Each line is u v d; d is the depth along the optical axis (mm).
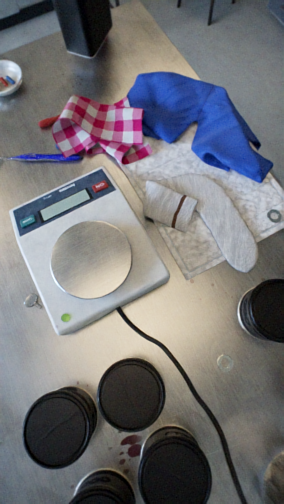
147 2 1882
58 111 551
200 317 433
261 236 463
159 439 341
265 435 386
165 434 357
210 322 430
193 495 322
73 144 515
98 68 580
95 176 476
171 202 468
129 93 556
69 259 400
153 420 344
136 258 414
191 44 1766
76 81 571
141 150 510
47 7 1851
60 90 566
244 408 396
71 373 415
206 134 509
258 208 477
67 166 515
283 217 471
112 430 392
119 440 389
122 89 562
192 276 447
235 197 484
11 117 550
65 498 371
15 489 375
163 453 335
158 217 463
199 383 407
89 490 327
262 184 490
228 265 455
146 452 337
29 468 382
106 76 573
